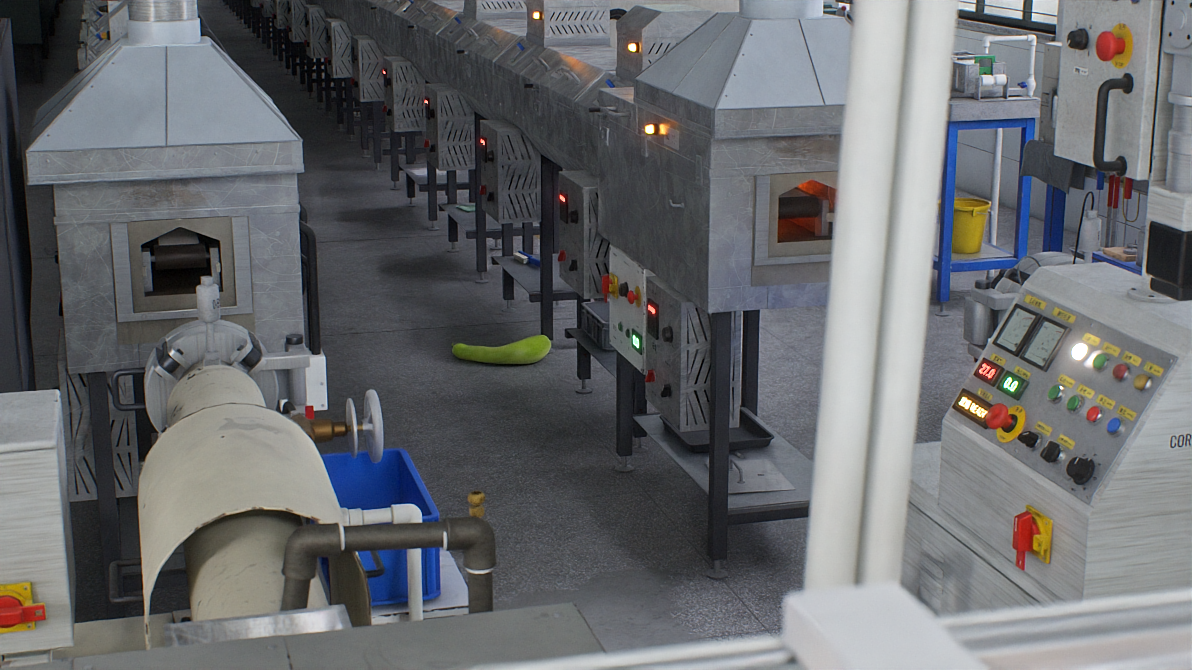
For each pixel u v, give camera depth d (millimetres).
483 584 1818
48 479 2169
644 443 5529
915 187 825
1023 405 2532
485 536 1802
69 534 2344
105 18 8017
